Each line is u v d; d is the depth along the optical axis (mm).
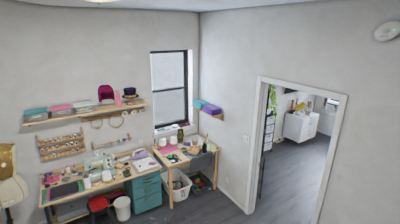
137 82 3345
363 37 1771
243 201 3452
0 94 2532
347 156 2030
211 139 3908
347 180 2066
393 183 1797
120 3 2398
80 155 3196
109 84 3139
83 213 3175
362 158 1927
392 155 1759
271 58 2559
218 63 3381
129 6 2726
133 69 3260
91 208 2894
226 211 3477
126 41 3100
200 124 4136
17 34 2464
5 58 2470
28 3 2445
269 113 4791
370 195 1934
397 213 1834
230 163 3563
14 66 2521
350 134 1977
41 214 3132
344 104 1963
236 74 3090
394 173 1776
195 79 3882
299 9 2175
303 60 2238
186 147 3718
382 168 1825
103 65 3028
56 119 2685
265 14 2523
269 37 2533
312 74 2185
